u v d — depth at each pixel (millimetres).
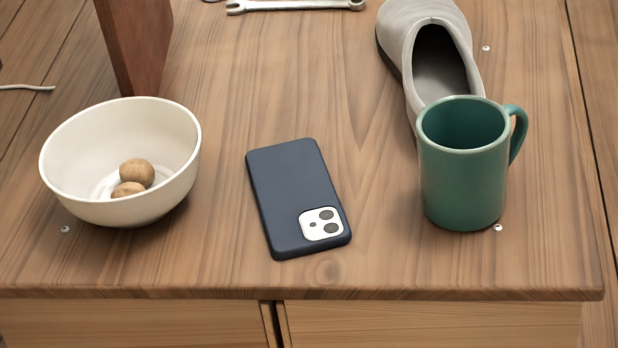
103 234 868
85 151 910
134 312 856
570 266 786
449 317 823
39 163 846
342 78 1018
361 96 991
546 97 960
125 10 917
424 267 800
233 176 912
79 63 1089
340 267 809
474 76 908
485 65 1012
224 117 985
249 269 817
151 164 925
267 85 1021
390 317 830
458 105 822
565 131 917
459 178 780
